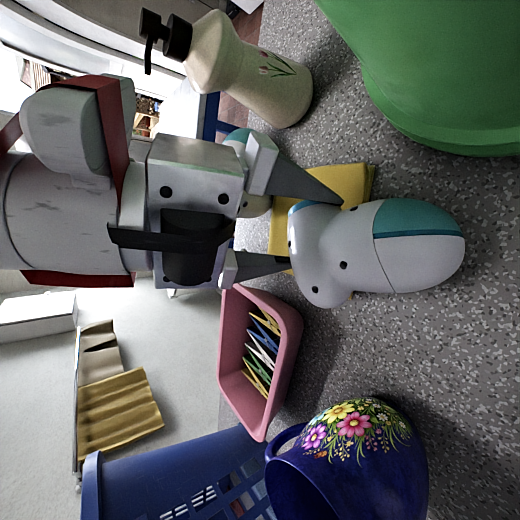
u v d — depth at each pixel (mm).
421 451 132
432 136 112
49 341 1171
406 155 156
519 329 112
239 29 1709
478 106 78
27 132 51
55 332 1237
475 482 130
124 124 93
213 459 297
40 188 82
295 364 278
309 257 156
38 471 600
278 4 236
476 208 125
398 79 85
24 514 516
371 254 126
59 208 85
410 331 166
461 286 136
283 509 144
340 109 194
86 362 1007
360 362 204
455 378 141
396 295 173
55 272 123
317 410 254
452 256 109
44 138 53
